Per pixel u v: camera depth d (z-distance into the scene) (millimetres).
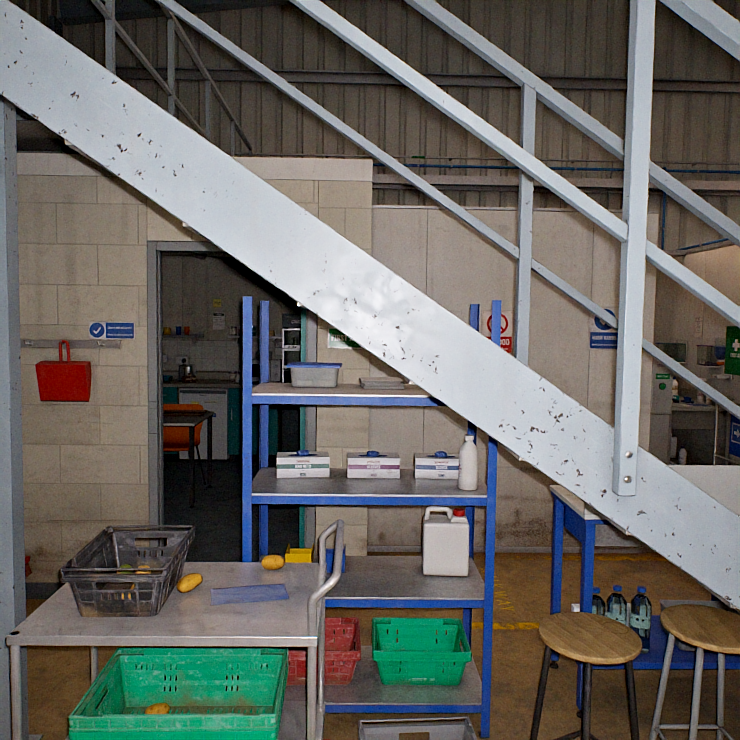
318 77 7621
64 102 1470
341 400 2369
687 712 2643
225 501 5670
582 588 2575
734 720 2593
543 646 3176
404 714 2605
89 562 1960
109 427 3578
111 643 1730
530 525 4483
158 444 3603
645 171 1467
